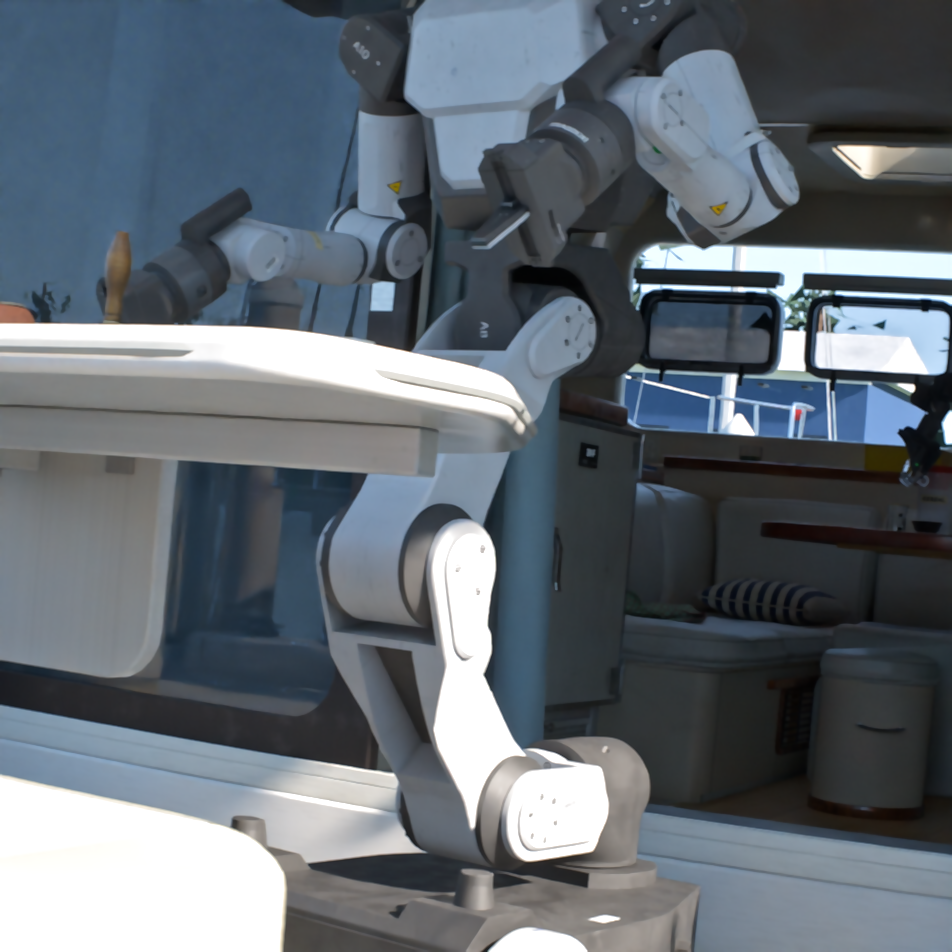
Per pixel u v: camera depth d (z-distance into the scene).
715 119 1.981
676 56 2.018
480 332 2.192
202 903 0.802
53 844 0.847
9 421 1.437
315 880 2.114
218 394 1.110
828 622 5.619
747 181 1.898
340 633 2.118
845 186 6.094
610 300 2.290
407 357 1.039
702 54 2.008
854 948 2.466
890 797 4.427
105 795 3.041
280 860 2.138
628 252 6.551
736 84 2.006
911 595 5.646
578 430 3.787
